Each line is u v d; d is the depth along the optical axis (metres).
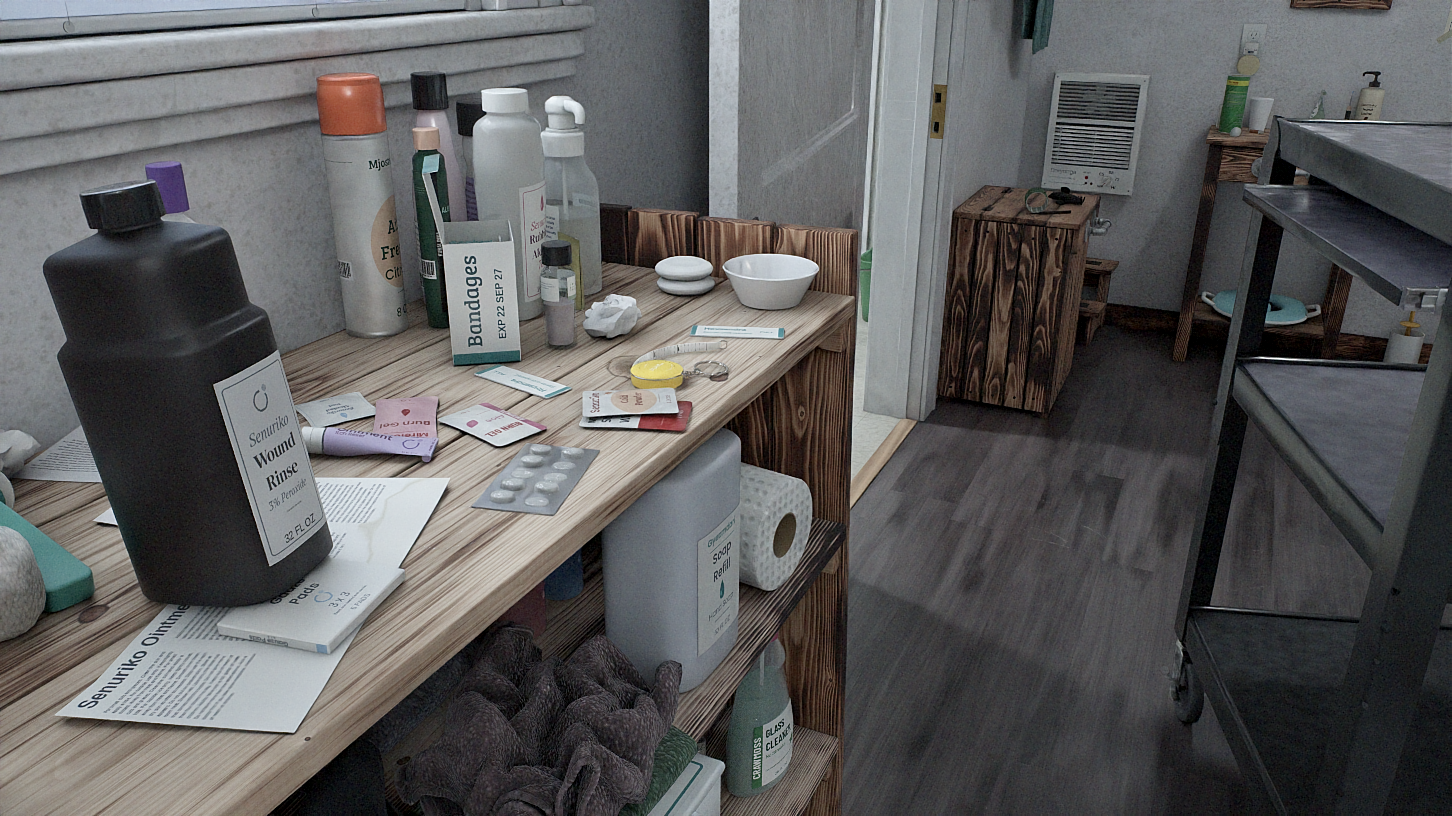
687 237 1.126
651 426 0.763
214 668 0.508
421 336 0.945
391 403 0.795
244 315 0.527
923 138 2.920
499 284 0.862
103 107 0.733
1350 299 3.705
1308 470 1.447
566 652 0.946
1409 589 1.193
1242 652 1.843
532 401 0.812
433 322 0.963
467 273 0.853
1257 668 1.801
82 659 0.517
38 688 0.499
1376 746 1.274
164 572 0.543
